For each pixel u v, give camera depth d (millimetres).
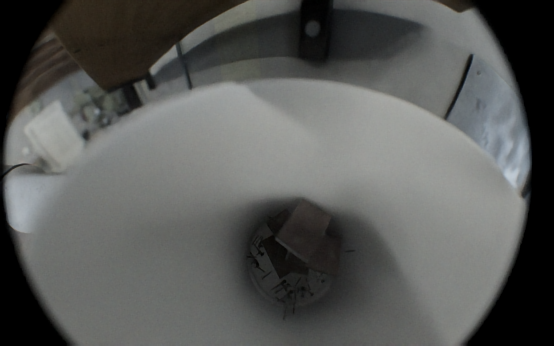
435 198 74
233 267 173
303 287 219
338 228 266
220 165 132
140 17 61
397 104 96
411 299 50
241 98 114
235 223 201
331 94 132
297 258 179
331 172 215
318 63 160
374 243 159
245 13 144
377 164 148
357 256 191
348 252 223
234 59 227
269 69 209
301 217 209
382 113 114
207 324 53
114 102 578
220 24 176
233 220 192
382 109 112
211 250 122
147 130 55
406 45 71
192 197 100
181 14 98
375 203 165
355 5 73
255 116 137
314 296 206
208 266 105
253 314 116
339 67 147
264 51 188
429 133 76
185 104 76
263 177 216
